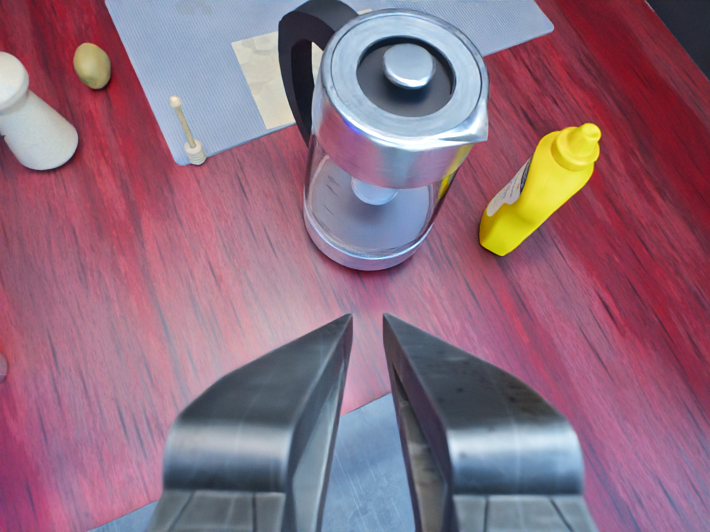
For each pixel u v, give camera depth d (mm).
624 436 505
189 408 76
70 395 468
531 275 557
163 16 628
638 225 594
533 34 679
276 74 613
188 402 476
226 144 572
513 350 525
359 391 495
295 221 552
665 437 509
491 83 647
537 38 683
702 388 531
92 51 550
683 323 555
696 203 614
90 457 451
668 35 712
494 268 556
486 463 67
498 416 73
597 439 501
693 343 548
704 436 513
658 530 476
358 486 441
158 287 512
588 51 684
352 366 503
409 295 535
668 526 478
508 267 558
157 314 502
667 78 682
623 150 631
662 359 538
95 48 555
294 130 593
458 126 319
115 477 447
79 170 548
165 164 561
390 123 317
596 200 600
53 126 505
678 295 567
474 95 330
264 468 68
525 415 72
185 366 487
